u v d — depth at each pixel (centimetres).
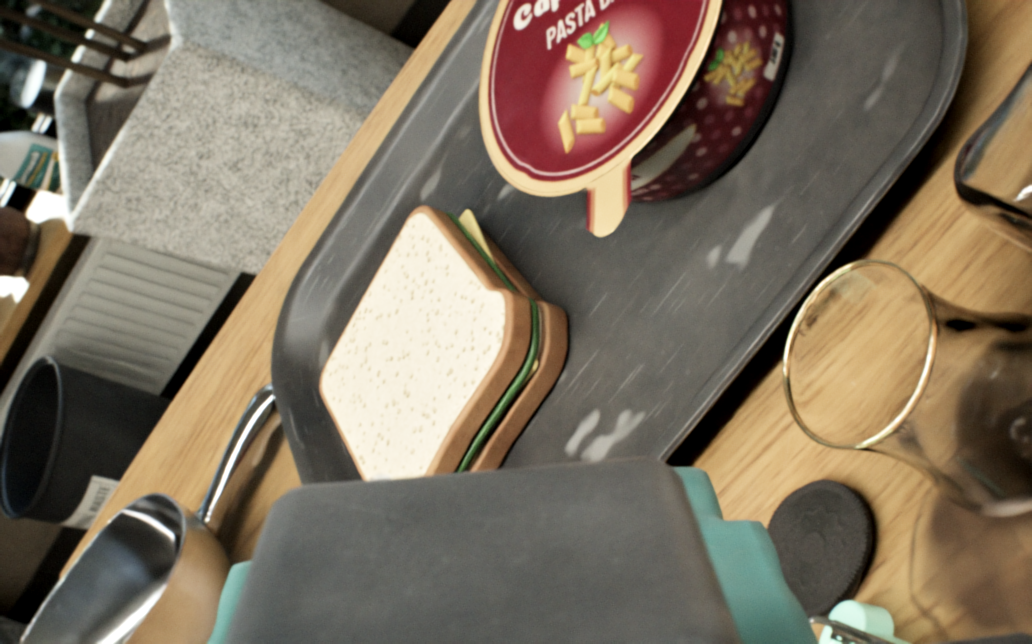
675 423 54.4
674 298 58.9
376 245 77.6
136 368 291.9
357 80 228.0
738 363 52.7
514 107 61.2
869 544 48.3
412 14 262.6
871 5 54.1
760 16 55.1
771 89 56.2
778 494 52.7
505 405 62.8
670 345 58.5
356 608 9.5
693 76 52.9
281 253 86.6
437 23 79.2
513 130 60.8
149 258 273.9
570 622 9.1
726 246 57.3
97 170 227.0
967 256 48.5
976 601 44.9
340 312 78.9
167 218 222.1
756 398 54.7
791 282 51.6
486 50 63.9
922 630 46.4
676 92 53.3
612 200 54.5
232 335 89.0
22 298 272.6
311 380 78.7
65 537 332.0
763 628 15.7
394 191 76.6
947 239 49.4
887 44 53.0
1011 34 49.0
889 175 49.1
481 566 10.0
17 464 280.7
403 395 66.2
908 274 39.1
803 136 55.4
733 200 57.6
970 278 48.2
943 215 49.7
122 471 265.9
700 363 56.9
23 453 282.1
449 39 77.8
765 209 56.1
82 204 215.5
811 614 49.1
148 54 222.5
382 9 260.6
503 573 9.8
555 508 10.9
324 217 83.6
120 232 220.9
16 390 279.7
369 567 10.1
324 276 79.1
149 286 278.5
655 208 61.1
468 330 63.5
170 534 83.4
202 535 77.9
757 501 53.4
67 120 234.9
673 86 53.5
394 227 76.7
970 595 45.2
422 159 75.7
